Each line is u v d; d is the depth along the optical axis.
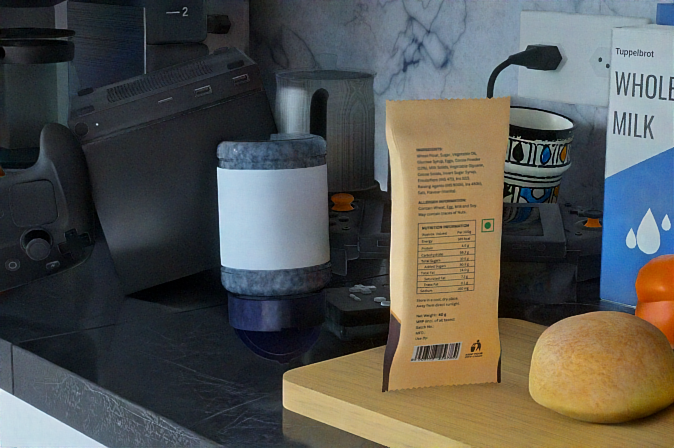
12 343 1.051
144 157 1.166
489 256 0.873
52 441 1.107
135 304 1.159
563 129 1.320
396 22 1.606
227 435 0.865
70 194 1.138
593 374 0.824
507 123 0.871
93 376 0.975
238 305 0.991
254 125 1.175
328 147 1.376
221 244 0.997
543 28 1.425
